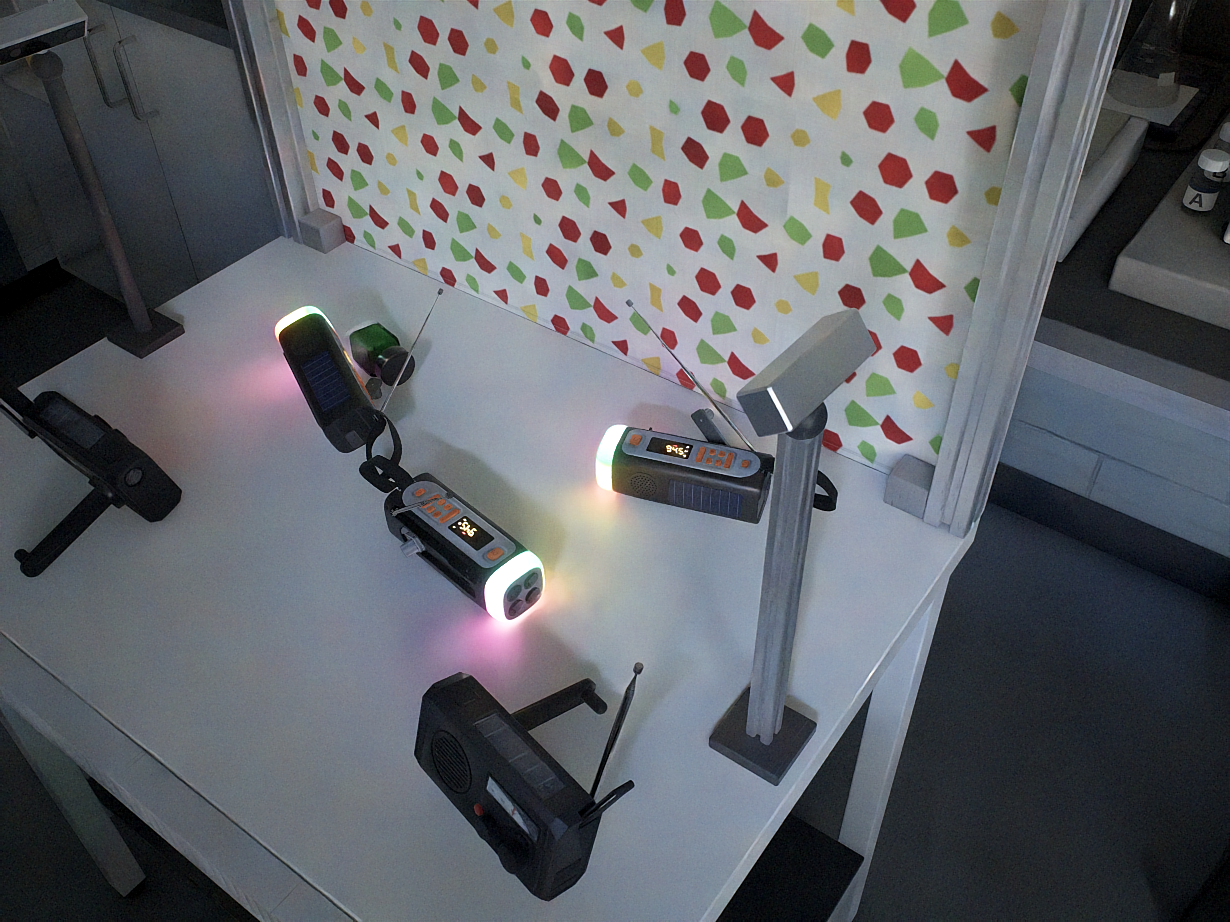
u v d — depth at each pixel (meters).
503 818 0.758
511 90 1.080
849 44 0.843
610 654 0.918
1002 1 0.759
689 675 0.902
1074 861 1.619
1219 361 1.014
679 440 1.028
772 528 0.694
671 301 1.110
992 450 0.943
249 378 1.195
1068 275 1.119
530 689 0.895
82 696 0.900
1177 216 1.120
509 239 1.205
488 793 0.763
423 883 0.778
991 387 0.892
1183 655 1.881
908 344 0.967
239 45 1.232
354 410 1.064
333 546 1.013
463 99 1.126
